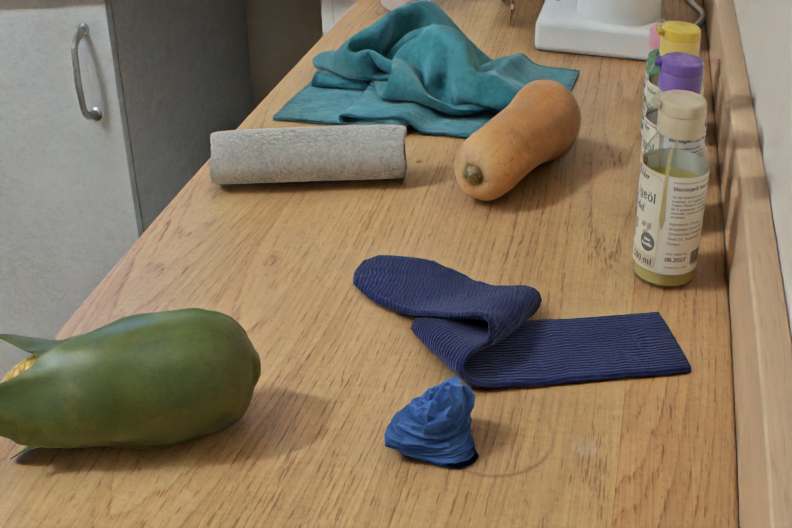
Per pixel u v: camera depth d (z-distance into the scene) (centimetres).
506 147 69.7
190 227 71.6
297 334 60.4
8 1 146.1
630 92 89.8
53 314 180.7
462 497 49.2
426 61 84.8
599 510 48.2
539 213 71.3
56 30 147.2
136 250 69.4
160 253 68.9
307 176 74.4
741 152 65.6
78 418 49.6
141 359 49.2
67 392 49.3
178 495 50.1
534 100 73.4
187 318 50.5
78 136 157.5
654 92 70.7
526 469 50.6
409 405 51.4
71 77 151.5
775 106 61.2
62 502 50.0
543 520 47.8
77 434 50.2
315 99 88.9
